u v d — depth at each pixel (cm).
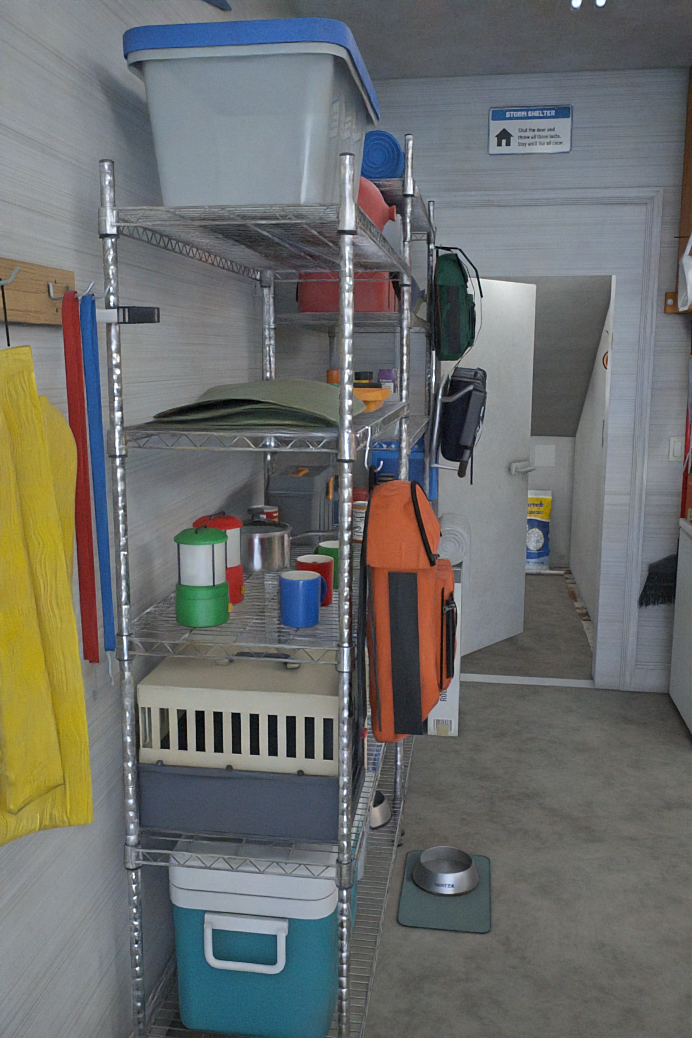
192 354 224.2
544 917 259.4
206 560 174.4
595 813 318.5
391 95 407.9
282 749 177.4
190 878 185.7
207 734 179.2
